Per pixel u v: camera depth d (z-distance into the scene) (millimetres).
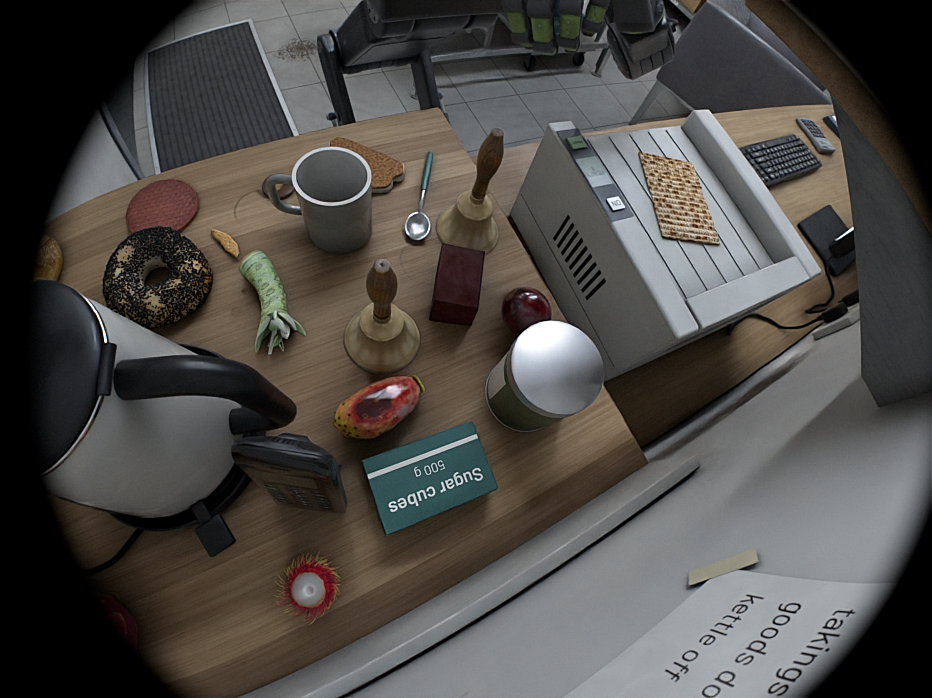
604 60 2094
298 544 367
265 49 1707
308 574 336
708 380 737
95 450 191
